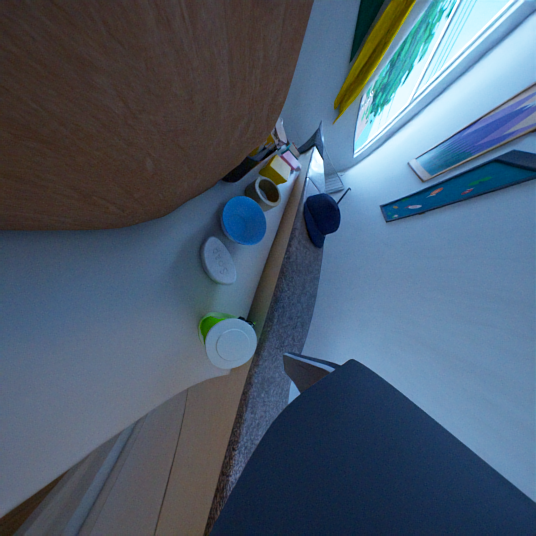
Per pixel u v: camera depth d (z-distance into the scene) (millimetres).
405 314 740
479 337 643
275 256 375
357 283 1153
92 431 132
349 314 1051
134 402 141
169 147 83
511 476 573
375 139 1900
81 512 335
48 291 118
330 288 1346
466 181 990
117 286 130
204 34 68
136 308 136
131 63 60
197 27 66
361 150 2015
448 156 1173
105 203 98
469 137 1183
